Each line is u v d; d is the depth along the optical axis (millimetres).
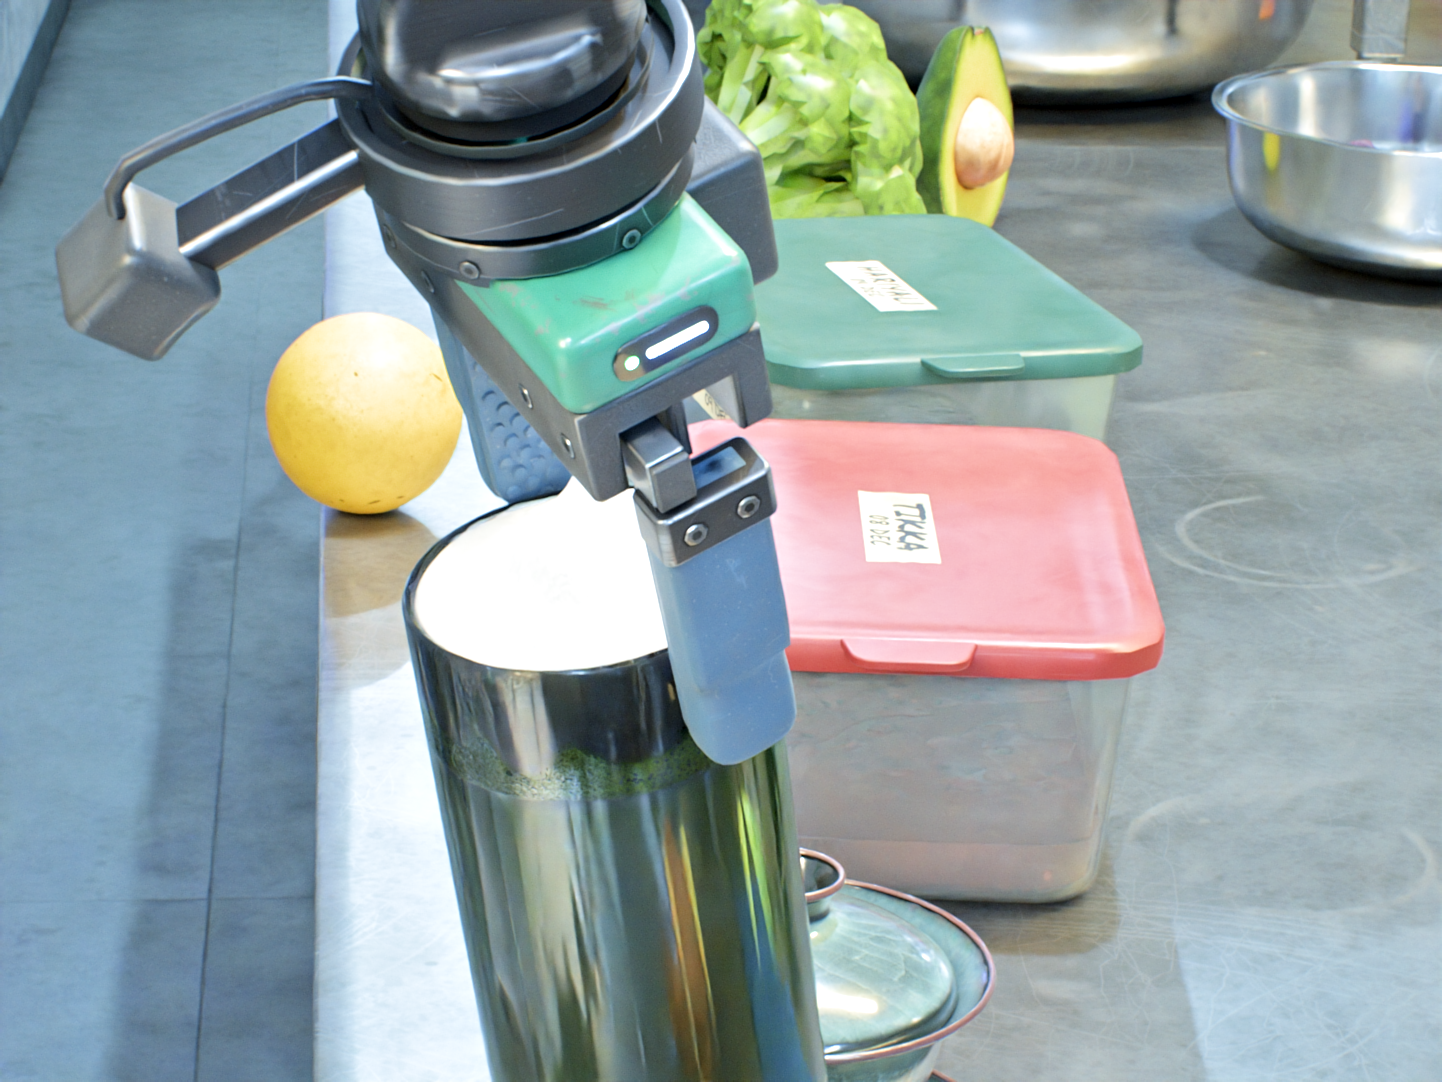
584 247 554
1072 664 971
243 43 6747
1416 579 1292
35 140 5917
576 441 564
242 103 546
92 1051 2841
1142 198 1850
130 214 551
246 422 4455
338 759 1101
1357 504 1374
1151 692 1177
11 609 3794
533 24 533
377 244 1709
